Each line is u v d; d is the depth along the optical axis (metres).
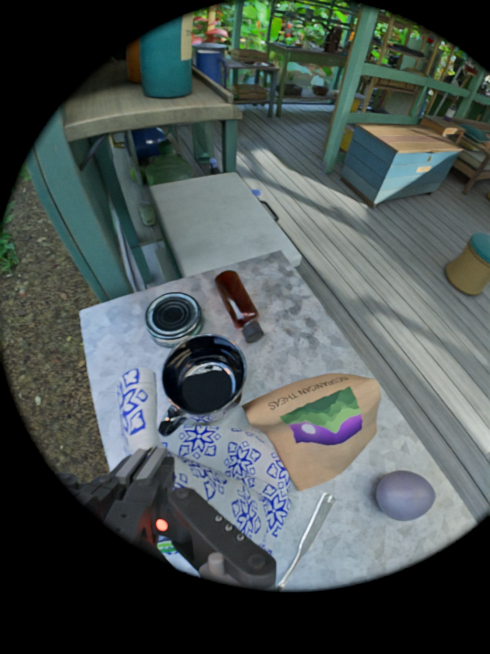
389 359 1.425
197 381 0.348
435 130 2.539
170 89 0.314
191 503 0.092
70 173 0.289
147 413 0.154
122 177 1.561
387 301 1.685
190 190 0.957
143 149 1.571
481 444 1.195
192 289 0.450
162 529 0.090
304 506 0.287
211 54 0.844
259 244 0.837
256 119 3.272
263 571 0.061
